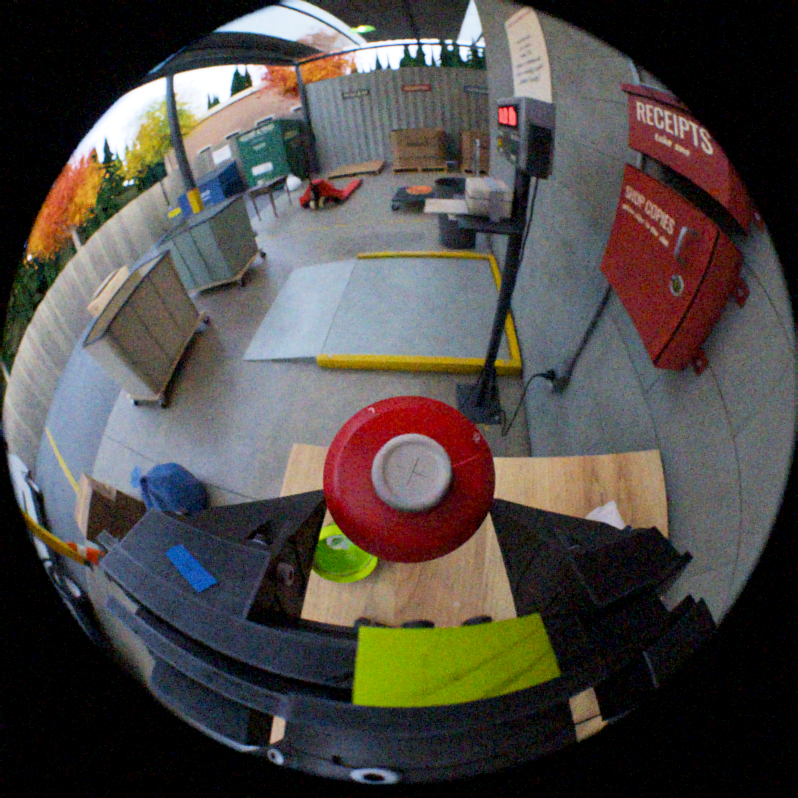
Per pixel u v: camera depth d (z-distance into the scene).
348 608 0.280
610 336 0.590
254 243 2.354
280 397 1.517
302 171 4.818
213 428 1.429
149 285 1.255
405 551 0.087
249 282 2.313
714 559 0.105
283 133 3.582
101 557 0.429
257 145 3.649
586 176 0.529
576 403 0.799
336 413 1.431
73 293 2.498
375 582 0.302
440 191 1.868
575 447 0.777
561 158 0.640
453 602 0.278
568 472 0.359
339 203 3.335
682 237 0.168
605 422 0.609
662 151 0.129
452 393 1.442
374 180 3.996
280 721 0.119
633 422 0.477
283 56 1.791
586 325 0.728
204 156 4.160
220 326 1.979
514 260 0.708
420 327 1.666
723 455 0.173
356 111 3.831
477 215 0.580
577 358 0.800
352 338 1.661
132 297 1.109
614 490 0.327
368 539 0.088
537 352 1.210
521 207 0.568
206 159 4.269
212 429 1.426
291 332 1.778
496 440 1.274
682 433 0.300
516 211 0.584
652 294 0.300
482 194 0.528
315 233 2.755
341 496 0.094
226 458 1.315
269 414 1.458
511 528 0.090
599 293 0.628
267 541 0.059
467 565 0.306
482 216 0.587
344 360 1.532
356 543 0.090
